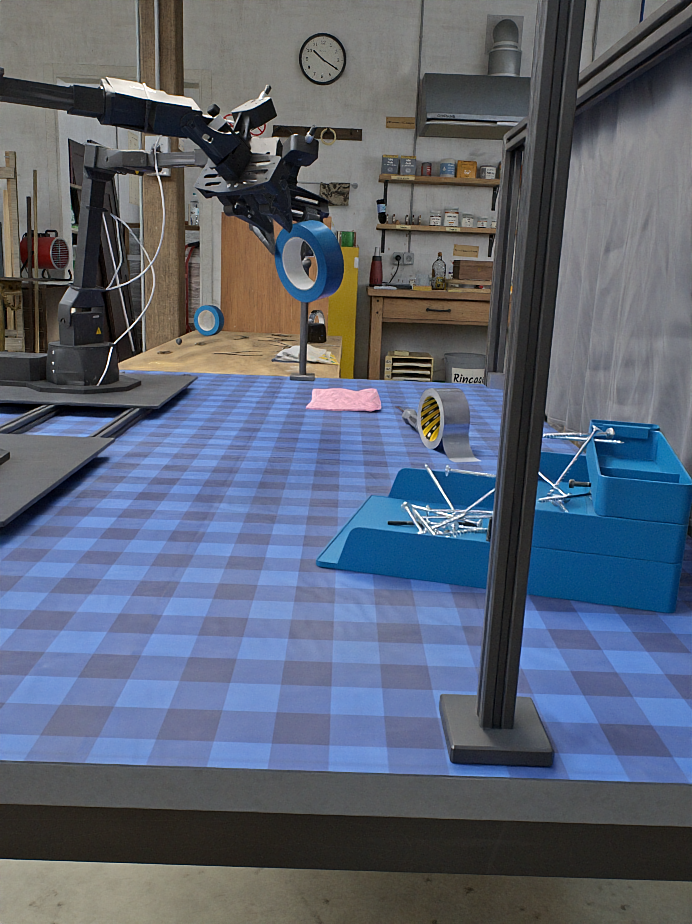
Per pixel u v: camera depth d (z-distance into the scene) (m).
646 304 1.089
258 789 0.457
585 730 0.505
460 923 1.258
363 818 0.473
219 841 0.477
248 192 1.084
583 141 1.419
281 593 0.695
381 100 5.171
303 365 1.956
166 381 1.673
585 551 0.692
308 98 5.171
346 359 5.102
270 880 1.329
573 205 1.492
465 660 0.589
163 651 0.584
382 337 5.534
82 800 0.458
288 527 0.868
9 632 0.603
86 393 1.481
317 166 5.270
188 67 5.131
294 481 1.051
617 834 0.476
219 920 1.245
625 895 1.329
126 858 0.479
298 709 0.515
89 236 1.490
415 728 0.500
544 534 0.697
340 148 5.242
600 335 1.281
